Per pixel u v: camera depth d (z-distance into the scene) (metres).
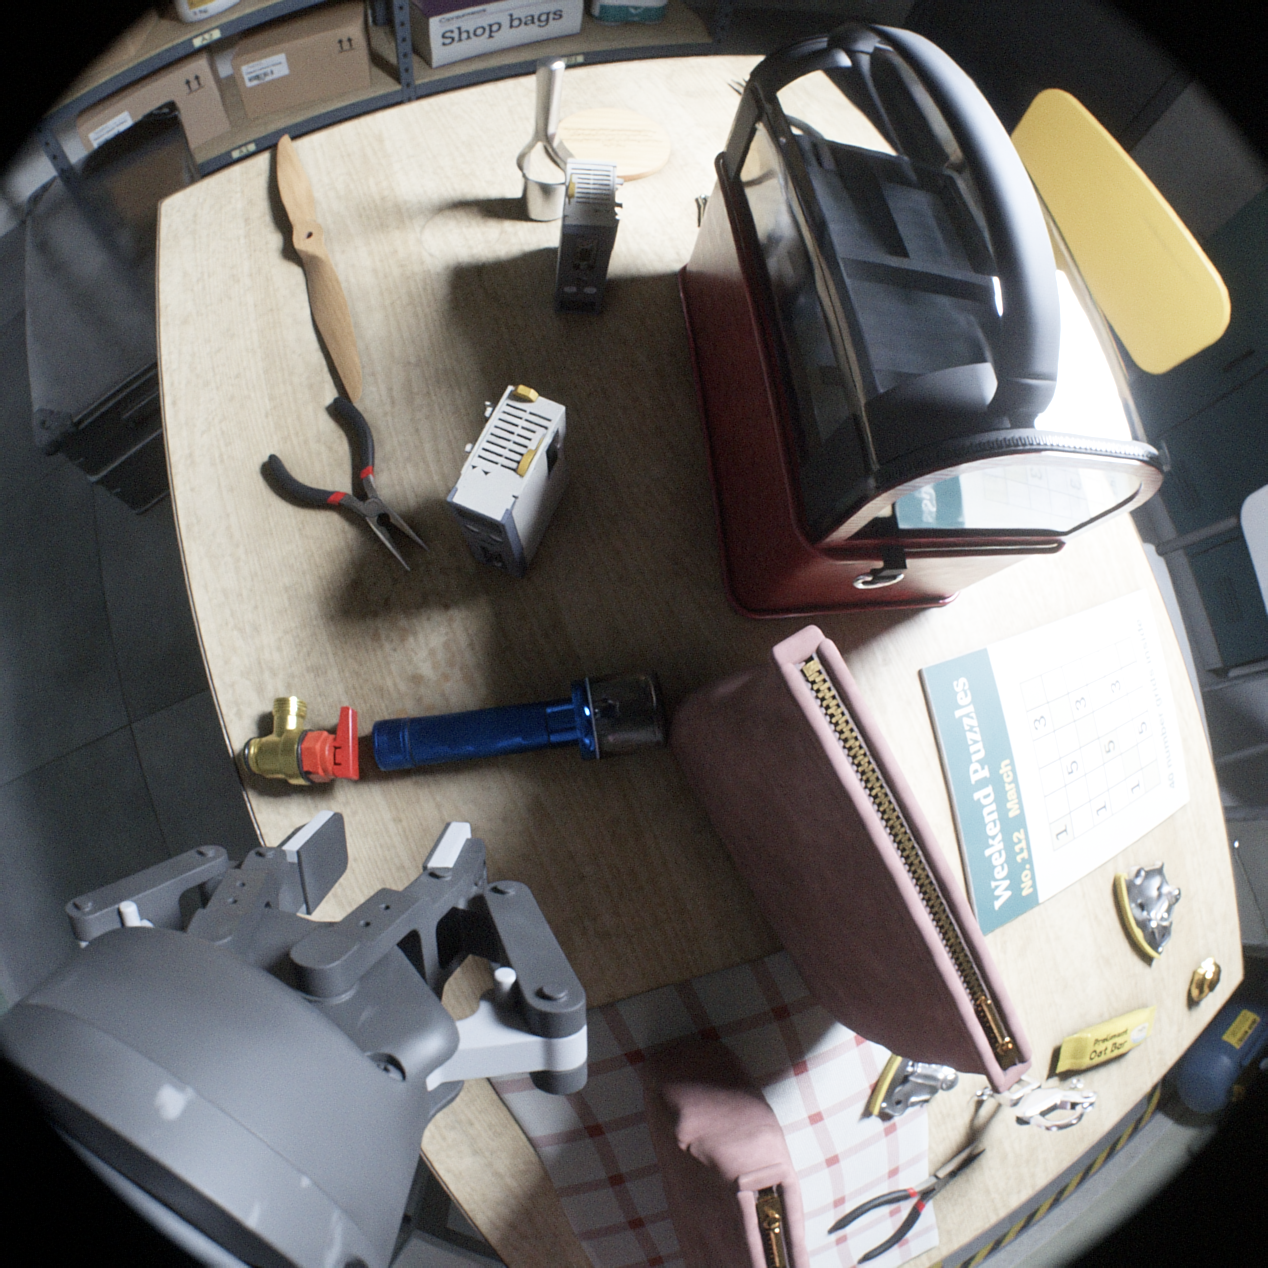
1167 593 0.816
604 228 0.360
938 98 0.180
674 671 0.403
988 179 0.175
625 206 0.477
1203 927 0.419
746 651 0.412
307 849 0.182
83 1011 0.057
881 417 0.233
